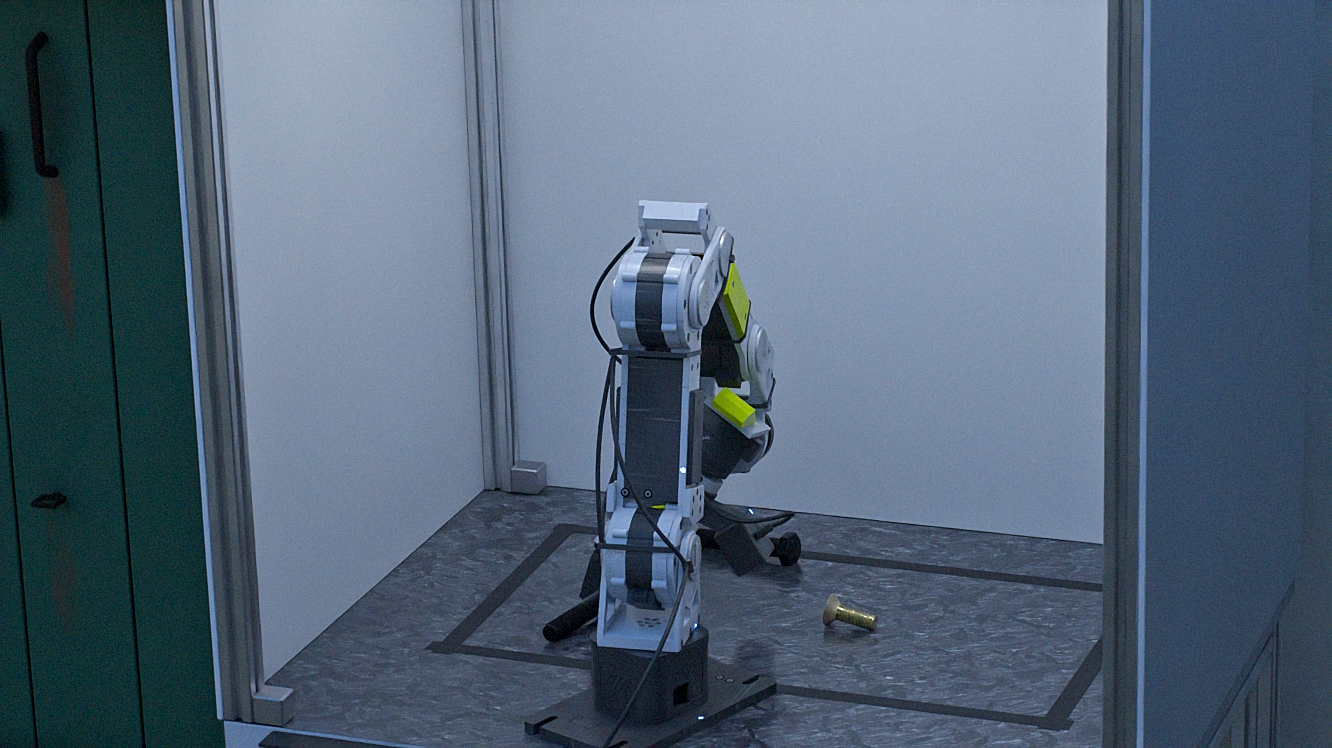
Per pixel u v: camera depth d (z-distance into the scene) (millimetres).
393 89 3848
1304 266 3768
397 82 3856
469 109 4019
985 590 3851
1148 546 3246
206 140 3430
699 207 3567
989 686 3633
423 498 4004
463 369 4073
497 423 4129
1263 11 3490
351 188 3777
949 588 3859
